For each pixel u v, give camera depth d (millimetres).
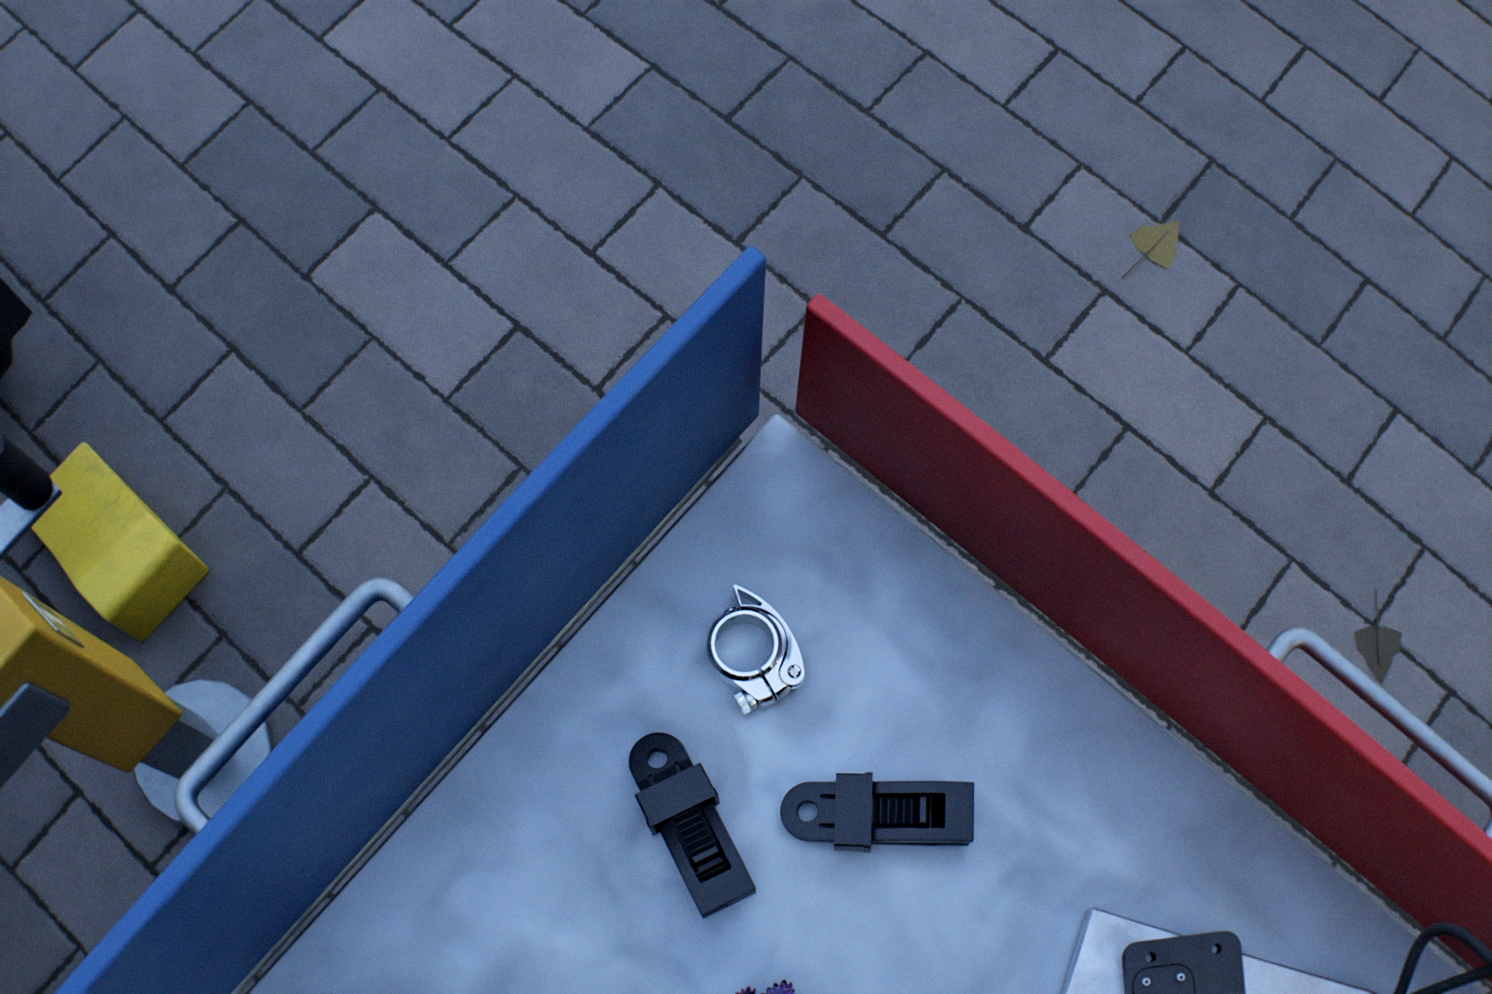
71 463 1481
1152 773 906
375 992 859
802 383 919
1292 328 1561
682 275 1569
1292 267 1584
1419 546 1486
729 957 869
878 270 1574
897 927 876
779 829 894
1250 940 873
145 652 1436
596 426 737
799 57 1656
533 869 884
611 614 934
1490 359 1554
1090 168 1617
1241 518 1493
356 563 1469
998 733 913
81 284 1562
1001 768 906
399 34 1663
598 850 888
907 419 846
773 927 875
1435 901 824
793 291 1565
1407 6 1701
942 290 1568
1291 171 1622
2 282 1164
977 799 900
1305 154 1629
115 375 1529
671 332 753
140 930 658
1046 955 871
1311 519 1494
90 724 1085
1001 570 924
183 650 1438
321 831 789
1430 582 1474
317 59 1652
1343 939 873
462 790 898
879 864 888
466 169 1607
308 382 1528
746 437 1514
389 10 1673
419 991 860
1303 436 1522
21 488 864
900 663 926
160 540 1369
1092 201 1604
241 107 1632
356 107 1632
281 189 1599
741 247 1580
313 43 1659
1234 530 1489
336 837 820
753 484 961
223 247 1576
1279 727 800
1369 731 1425
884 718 915
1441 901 817
